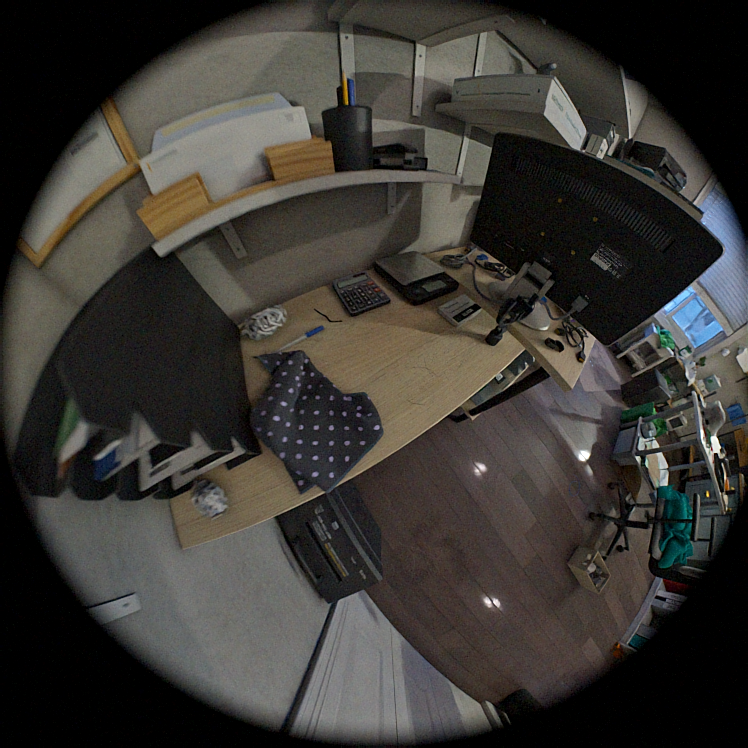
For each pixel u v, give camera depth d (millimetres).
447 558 598
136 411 124
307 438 237
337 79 92
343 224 346
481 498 745
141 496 115
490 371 306
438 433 936
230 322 326
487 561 564
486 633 317
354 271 475
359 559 365
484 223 354
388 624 393
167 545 114
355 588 314
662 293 98
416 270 414
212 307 265
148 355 102
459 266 485
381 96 136
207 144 81
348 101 110
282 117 100
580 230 172
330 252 390
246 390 283
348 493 643
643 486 530
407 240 473
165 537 121
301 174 151
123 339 75
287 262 350
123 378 69
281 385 248
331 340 342
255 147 115
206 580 126
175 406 118
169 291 151
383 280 445
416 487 796
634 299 149
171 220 101
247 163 124
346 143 153
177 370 138
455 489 780
